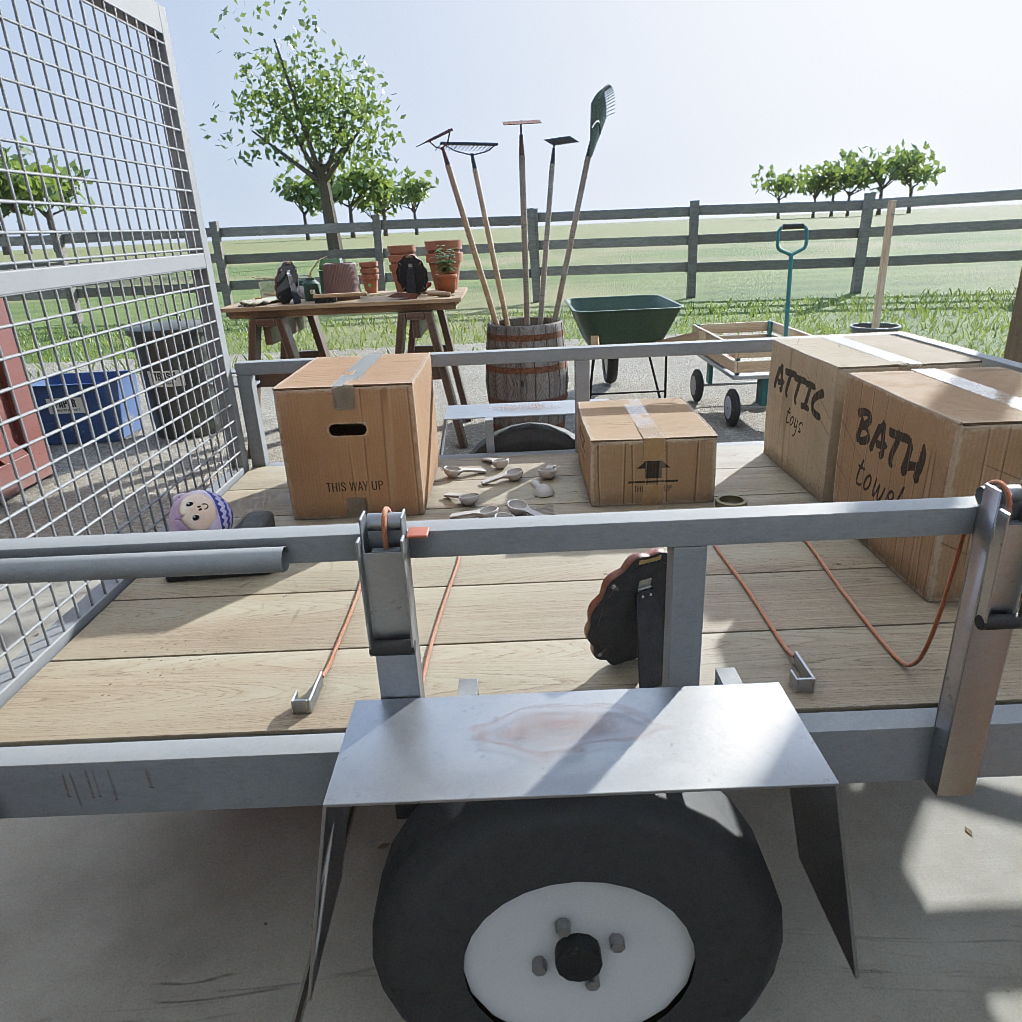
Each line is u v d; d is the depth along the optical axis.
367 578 0.815
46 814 0.968
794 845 1.318
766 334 4.529
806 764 0.737
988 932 1.145
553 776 0.736
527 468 1.986
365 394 1.590
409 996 0.872
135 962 1.159
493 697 0.864
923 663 1.060
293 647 1.175
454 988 0.868
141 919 1.232
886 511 0.830
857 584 1.292
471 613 1.254
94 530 2.921
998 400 1.221
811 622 1.179
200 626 1.252
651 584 1.015
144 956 1.168
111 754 0.951
